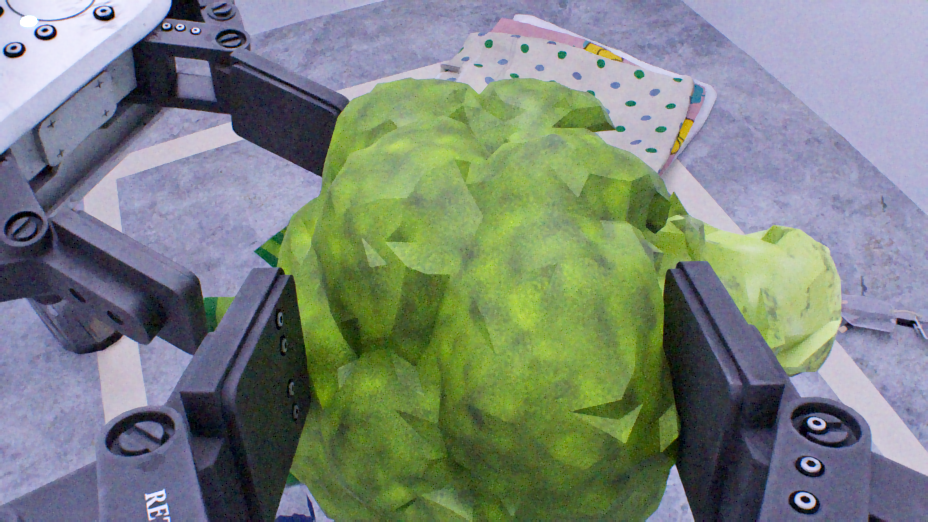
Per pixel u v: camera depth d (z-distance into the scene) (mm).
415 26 899
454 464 131
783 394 101
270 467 109
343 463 131
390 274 123
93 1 192
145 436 89
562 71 786
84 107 194
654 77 765
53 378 563
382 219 123
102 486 79
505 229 118
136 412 92
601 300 108
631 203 123
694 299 114
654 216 130
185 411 93
